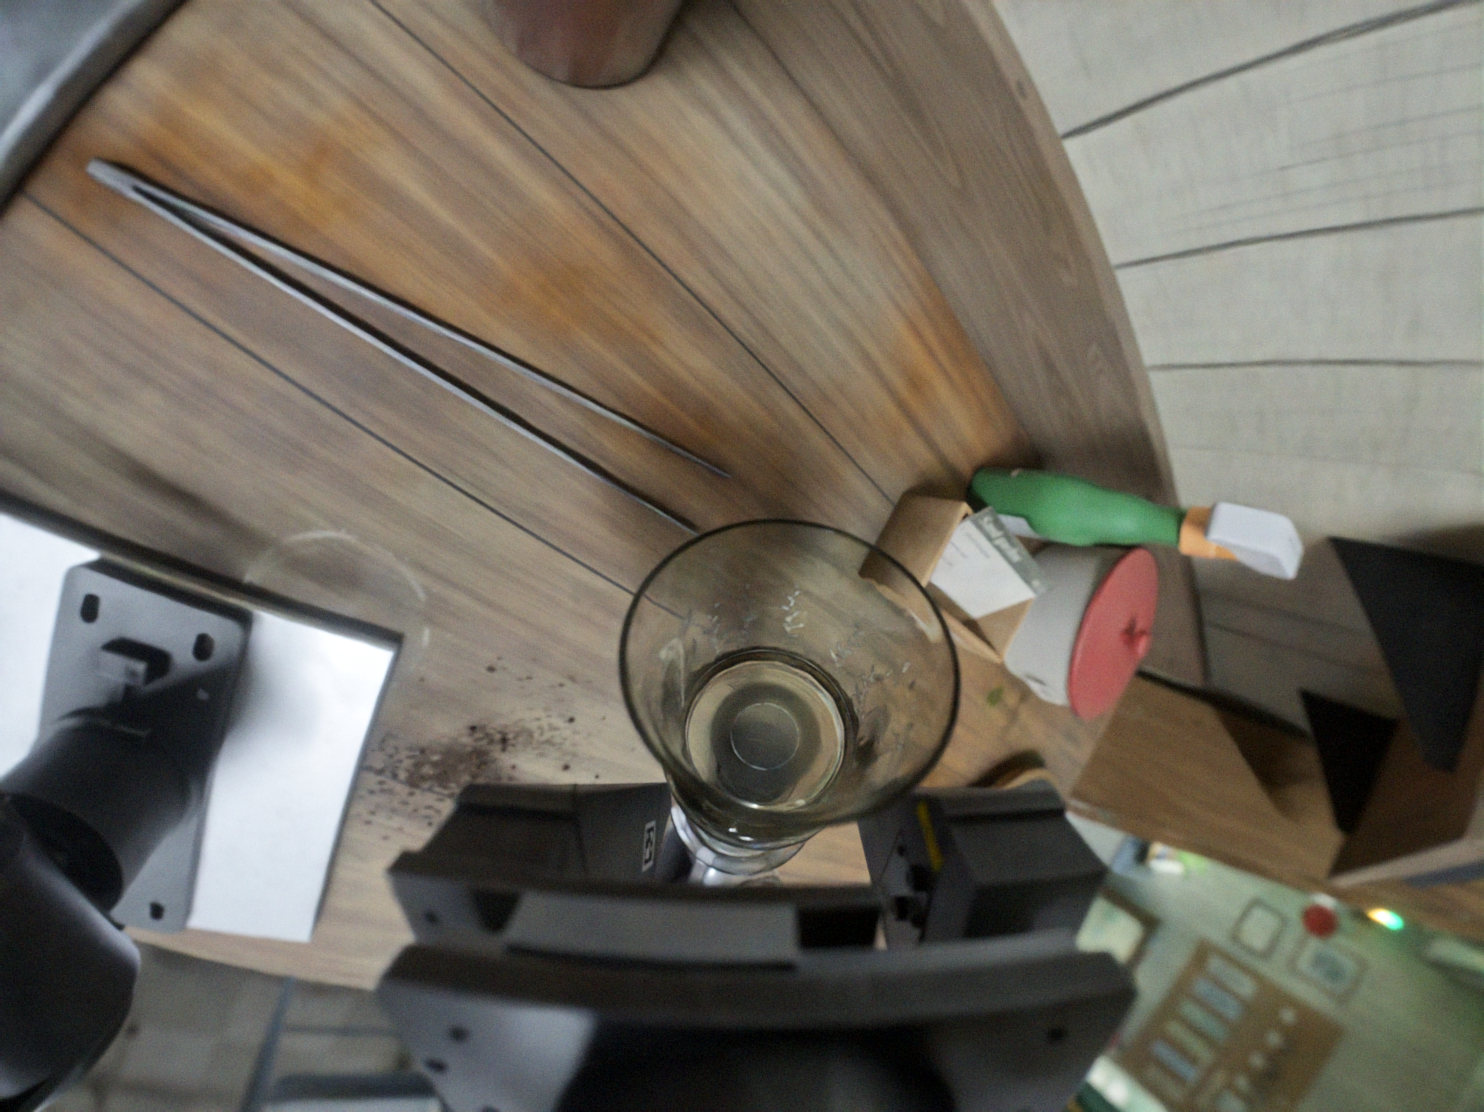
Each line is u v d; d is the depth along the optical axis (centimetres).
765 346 27.0
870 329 30.4
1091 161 21.1
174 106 11.1
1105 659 41.3
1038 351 32.8
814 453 30.4
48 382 11.3
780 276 26.3
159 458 14.2
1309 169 14.8
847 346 29.8
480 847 7.1
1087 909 7.0
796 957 5.3
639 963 5.3
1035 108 19.3
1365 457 23.5
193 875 15.9
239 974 83.4
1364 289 16.9
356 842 21.3
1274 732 58.8
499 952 5.5
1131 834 99.8
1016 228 25.2
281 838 18.4
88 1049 6.3
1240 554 23.9
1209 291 23.1
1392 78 10.1
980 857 7.3
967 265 29.9
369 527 19.2
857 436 31.9
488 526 21.9
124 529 13.9
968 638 34.1
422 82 15.5
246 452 16.0
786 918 5.9
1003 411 39.2
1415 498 22.7
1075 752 67.6
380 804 21.7
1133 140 18.9
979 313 33.1
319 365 16.7
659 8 14.9
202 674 15.1
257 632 16.7
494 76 16.8
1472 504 19.8
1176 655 61.6
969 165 23.4
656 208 22.0
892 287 30.4
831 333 28.9
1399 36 8.9
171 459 14.5
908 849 10.1
